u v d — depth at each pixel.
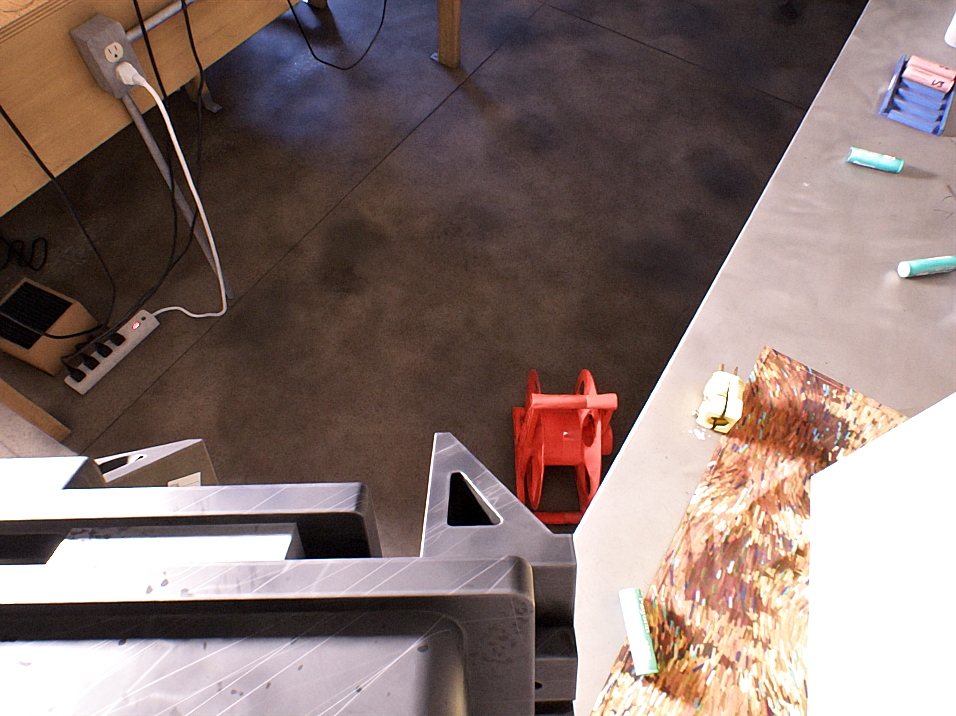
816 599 0.542
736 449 0.620
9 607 0.096
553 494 1.513
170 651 0.092
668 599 0.548
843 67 0.934
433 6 2.476
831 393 0.656
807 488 0.603
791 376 0.664
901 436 0.488
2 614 0.097
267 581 0.097
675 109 2.227
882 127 0.870
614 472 0.605
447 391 1.639
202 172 1.989
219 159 2.019
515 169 2.048
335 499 0.111
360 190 1.976
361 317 1.742
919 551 0.430
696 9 2.536
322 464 1.527
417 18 2.433
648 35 2.436
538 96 2.232
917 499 0.446
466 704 0.098
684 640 0.532
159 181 1.963
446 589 0.094
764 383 0.659
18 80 1.025
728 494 0.597
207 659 0.091
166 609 0.096
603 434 1.313
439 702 0.085
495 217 1.942
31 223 1.861
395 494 1.497
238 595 0.095
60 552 0.107
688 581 0.556
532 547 0.132
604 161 2.083
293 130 2.099
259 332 1.705
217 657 0.091
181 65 1.274
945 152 0.850
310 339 1.700
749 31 2.476
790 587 0.557
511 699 0.108
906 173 0.826
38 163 1.087
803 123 0.868
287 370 1.651
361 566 0.099
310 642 0.092
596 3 2.529
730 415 0.601
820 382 0.662
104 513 0.111
